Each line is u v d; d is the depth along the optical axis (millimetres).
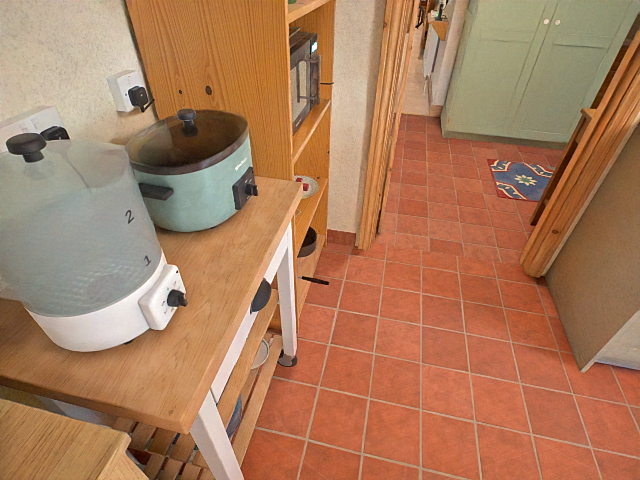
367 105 1581
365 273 1945
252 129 1024
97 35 835
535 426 1337
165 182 697
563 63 2768
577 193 1609
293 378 1466
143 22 900
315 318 1703
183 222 761
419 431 1315
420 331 1660
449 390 1440
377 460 1238
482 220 2349
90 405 528
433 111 3741
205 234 806
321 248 1958
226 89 965
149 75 988
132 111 985
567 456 1259
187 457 826
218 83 959
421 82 4726
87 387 525
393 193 2582
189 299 659
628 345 1365
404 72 1592
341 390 1431
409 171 2844
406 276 1933
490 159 3020
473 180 2752
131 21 931
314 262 1859
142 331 579
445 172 2841
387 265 1996
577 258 1662
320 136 1659
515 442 1291
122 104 914
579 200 1625
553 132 3100
